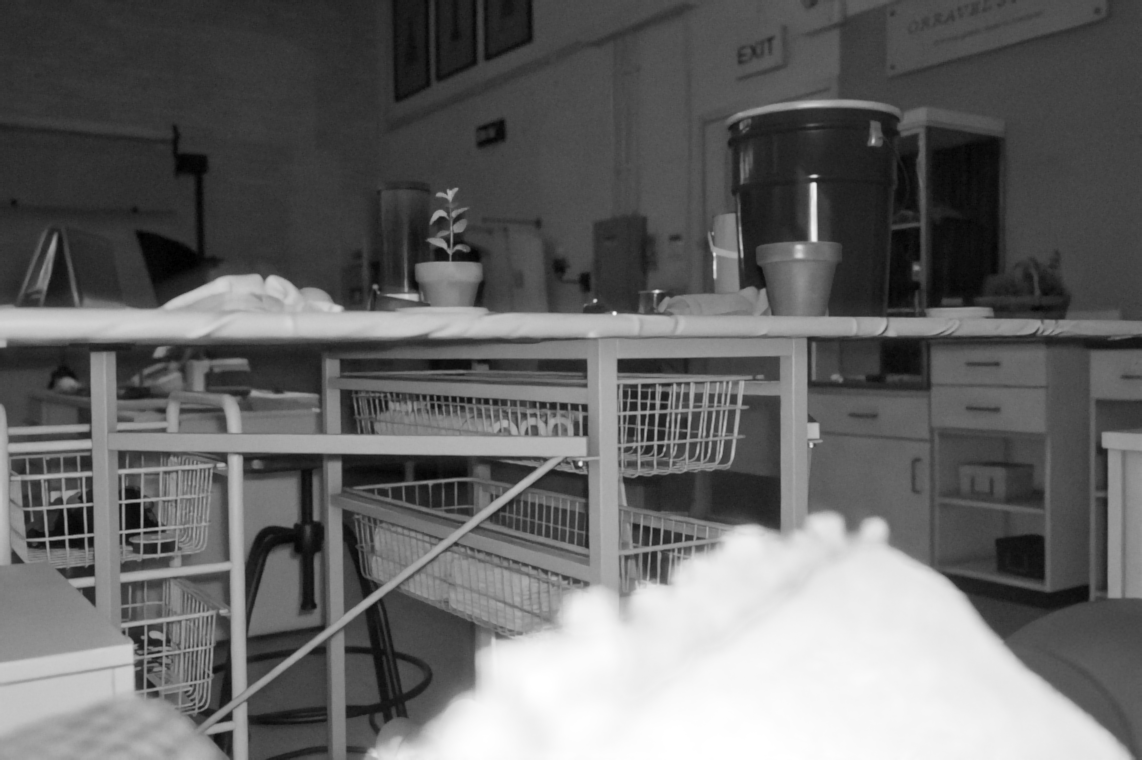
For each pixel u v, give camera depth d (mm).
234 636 1581
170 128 8346
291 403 3646
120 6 8232
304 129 9023
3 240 7828
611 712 245
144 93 8335
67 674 981
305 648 1333
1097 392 3633
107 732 462
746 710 259
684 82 5932
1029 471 4050
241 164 8745
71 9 8048
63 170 7893
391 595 4120
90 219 8141
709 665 301
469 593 1676
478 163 7922
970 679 347
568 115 6936
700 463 1504
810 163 1830
